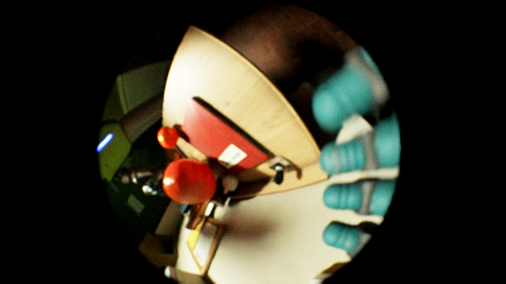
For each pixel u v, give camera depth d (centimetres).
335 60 45.9
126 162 56.7
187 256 25.6
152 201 69.4
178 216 74.8
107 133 14.8
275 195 25.3
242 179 33.9
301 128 15.8
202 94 16.1
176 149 34.7
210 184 25.0
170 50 66.3
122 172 27.5
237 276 10.8
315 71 62.9
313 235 11.0
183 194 20.3
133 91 48.5
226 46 9.5
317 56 51.8
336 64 48.1
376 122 56.7
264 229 19.4
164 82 89.9
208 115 17.8
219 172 35.4
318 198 15.7
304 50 52.6
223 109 17.5
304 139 17.0
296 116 14.7
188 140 25.4
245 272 11.3
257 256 14.0
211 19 40.7
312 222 13.1
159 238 43.3
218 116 18.4
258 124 17.8
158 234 45.2
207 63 11.8
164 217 63.3
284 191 23.2
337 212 10.6
